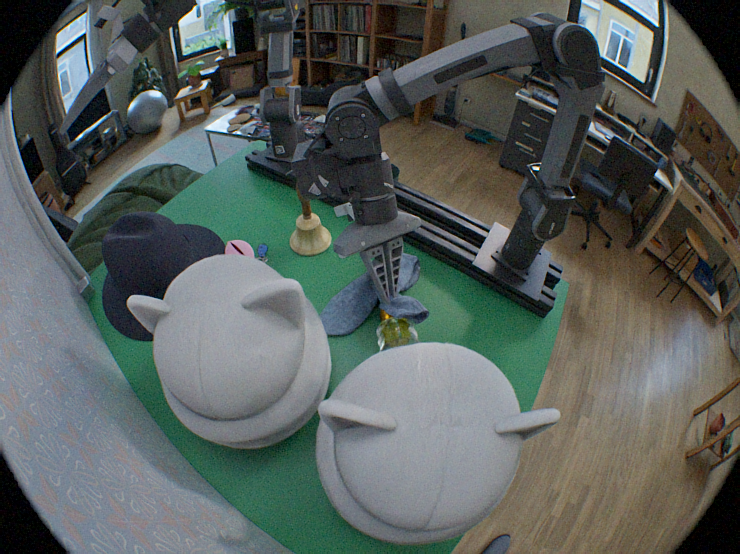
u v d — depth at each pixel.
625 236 2.085
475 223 0.603
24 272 0.198
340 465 0.249
